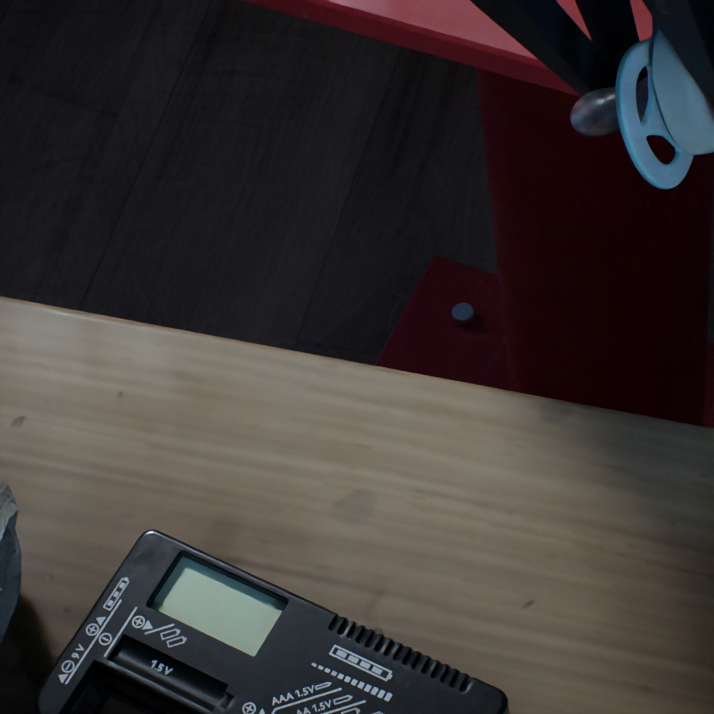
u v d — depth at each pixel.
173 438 0.582
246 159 1.821
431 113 1.824
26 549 0.568
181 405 0.587
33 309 0.612
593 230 0.998
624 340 1.079
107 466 0.579
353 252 1.752
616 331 1.072
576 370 1.108
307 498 0.566
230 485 0.571
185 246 1.776
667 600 0.537
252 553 0.559
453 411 0.576
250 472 0.573
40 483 0.579
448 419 0.574
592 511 0.554
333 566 0.554
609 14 0.545
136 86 1.882
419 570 0.550
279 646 0.519
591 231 0.999
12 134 1.869
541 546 0.550
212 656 0.520
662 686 0.524
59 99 1.885
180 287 1.753
